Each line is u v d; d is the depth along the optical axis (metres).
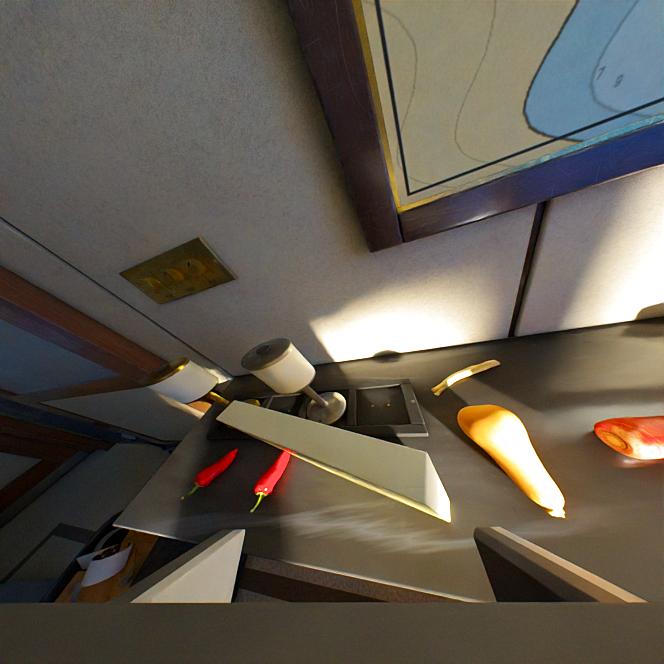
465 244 0.264
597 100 0.160
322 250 0.287
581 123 0.170
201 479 0.296
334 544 0.204
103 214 0.277
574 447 0.213
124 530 0.631
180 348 0.508
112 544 0.600
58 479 1.439
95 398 0.737
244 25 0.159
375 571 0.179
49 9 0.161
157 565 0.501
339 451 0.099
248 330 0.432
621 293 0.295
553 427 0.235
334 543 0.204
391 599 0.554
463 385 0.325
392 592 0.563
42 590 0.784
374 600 0.561
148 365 0.516
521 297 0.322
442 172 0.201
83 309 0.430
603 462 0.196
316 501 0.243
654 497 0.168
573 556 0.155
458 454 0.240
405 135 0.184
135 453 1.445
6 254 0.342
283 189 0.237
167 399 0.679
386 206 0.215
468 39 0.145
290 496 0.257
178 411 0.763
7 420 1.238
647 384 0.244
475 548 0.174
